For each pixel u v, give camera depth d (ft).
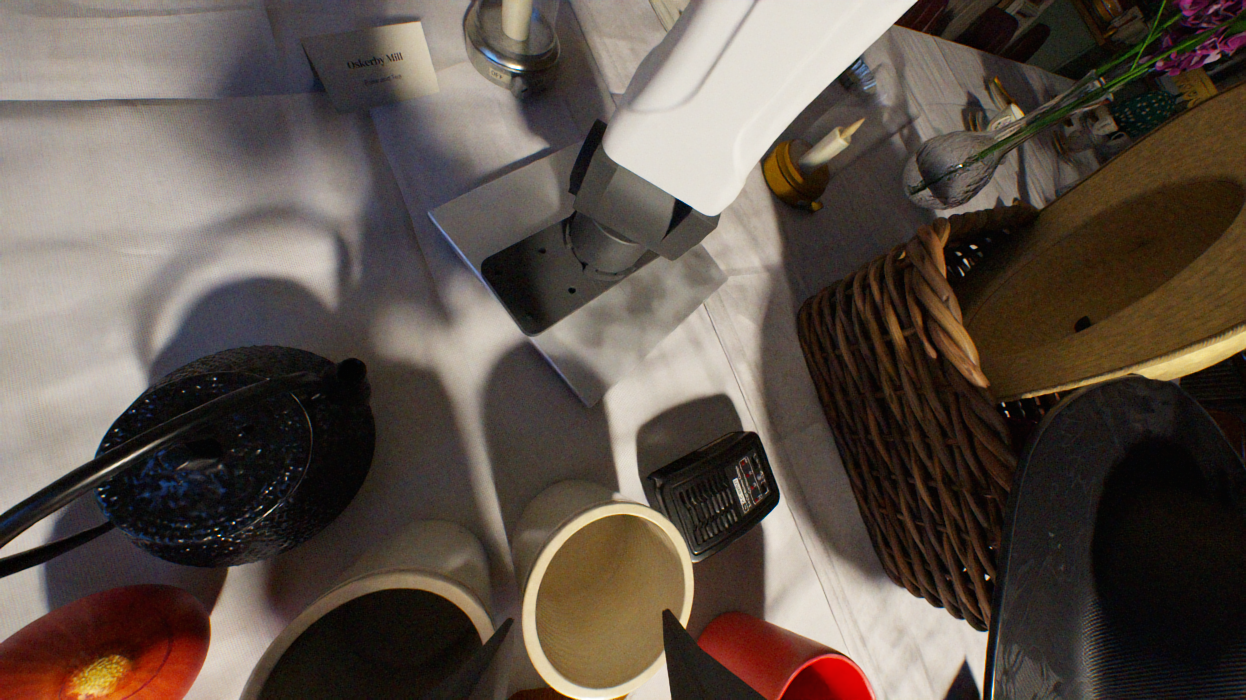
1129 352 0.623
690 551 0.816
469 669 0.307
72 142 0.638
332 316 0.754
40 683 0.353
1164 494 0.708
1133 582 0.611
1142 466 0.733
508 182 0.943
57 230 0.603
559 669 0.500
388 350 0.782
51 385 0.556
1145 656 0.566
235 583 0.592
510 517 0.798
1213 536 0.598
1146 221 0.926
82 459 0.552
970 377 0.788
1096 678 0.610
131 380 0.600
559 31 1.212
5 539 0.286
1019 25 6.689
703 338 1.128
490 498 0.792
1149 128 5.419
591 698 0.494
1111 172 1.030
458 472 0.779
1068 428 0.700
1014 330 1.216
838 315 1.129
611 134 0.459
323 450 0.561
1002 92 3.283
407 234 0.857
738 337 1.174
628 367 0.950
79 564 0.522
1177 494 0.709
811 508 1.126
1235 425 3.523
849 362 1.099
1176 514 0.654
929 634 1.213
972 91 2.981
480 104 1.022
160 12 0.749
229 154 0.743
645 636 0.598
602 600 0.752
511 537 0.788
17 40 0.636
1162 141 0.899
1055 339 1.137
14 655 0.365
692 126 0.400
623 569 0.802
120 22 0.714
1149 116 5.222
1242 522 0.608
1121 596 0.612
